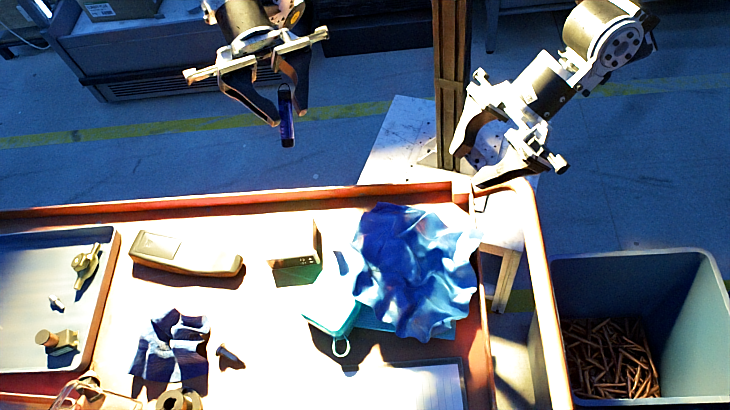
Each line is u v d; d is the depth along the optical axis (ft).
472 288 2.206
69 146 7.236
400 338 2.209
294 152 6.540
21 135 7.528
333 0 6.553
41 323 2.494
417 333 2.082
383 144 4.434
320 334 2.272
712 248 5.061
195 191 6.444
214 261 2.479
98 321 2.436
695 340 3.520
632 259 3.473
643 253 3.412
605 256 3.444
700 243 5.108
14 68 8.468
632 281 3.785
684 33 6.646
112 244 2.598
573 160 5.857
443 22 2.862
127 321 2.448
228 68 1.718
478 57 6.955
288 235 2.458
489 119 1.865
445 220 2.484
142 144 7.030
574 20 1.554
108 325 2.451
